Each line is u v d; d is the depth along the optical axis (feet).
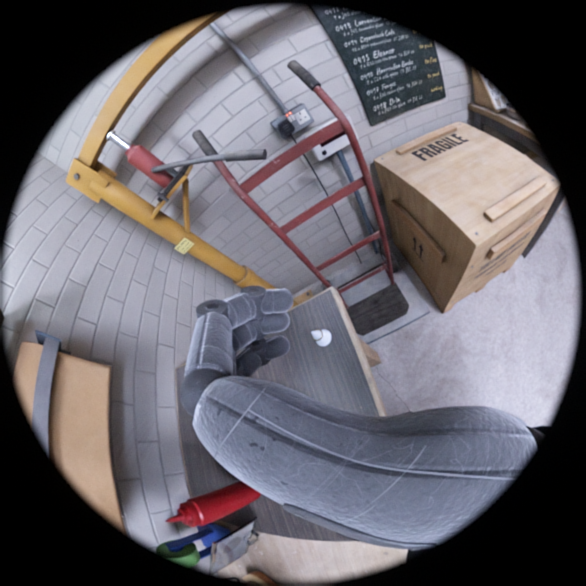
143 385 1.512
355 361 1.003
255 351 0.402
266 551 0.625
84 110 0.779
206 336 0.227
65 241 1.189
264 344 0.418
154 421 1.397
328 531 0.593
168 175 1.530
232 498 0.732
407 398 2.868
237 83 1.326
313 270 2.663
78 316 1.172
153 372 1.689
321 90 1.038
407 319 3.295
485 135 1.373
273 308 0.361
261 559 0.588
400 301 3.479
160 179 1.509
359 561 0.390
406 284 3.538
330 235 3.736
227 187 2.449
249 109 1.633
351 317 3.929
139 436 1.176
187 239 2.195
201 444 1.321
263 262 3.928
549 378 1.274
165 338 2.039
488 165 1.309
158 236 2.613
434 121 1.872
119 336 1.519
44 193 0.913
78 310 1.190
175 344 2.128
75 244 1.309
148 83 0.961
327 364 1.082
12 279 0.565
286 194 2.789
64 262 1.149
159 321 2.069
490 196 1.253
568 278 1.353
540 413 1.163
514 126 0.929
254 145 2.046
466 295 2.592
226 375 0.198
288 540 0.639
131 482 0.823
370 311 3.752
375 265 4.071
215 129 1.734
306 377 1.117
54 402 0.481
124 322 1.637
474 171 1.419
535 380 1.483
